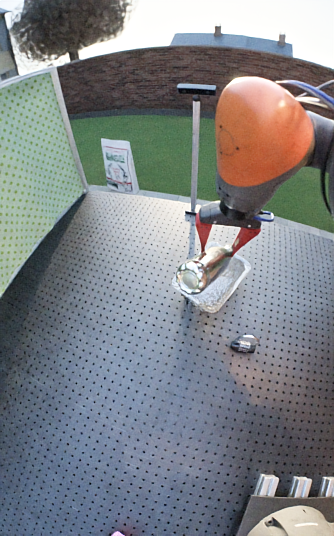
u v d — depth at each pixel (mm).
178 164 2817
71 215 985
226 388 526
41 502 311
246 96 180
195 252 812
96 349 604
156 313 672
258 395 506
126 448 436
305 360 548
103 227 916
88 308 687
